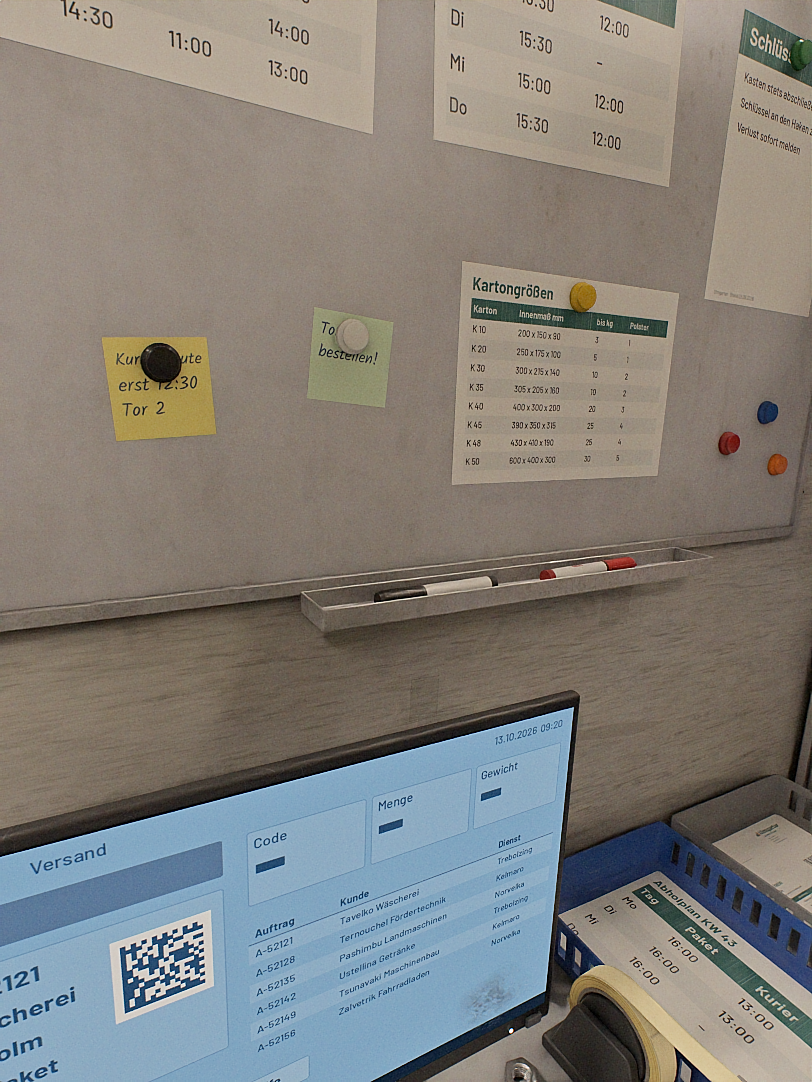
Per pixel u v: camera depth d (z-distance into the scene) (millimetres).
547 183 634
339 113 527
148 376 498
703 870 905
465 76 571
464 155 587
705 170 728
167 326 501
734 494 876
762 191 778
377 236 565
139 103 461
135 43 452
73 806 558
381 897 459
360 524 616
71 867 349
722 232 761
